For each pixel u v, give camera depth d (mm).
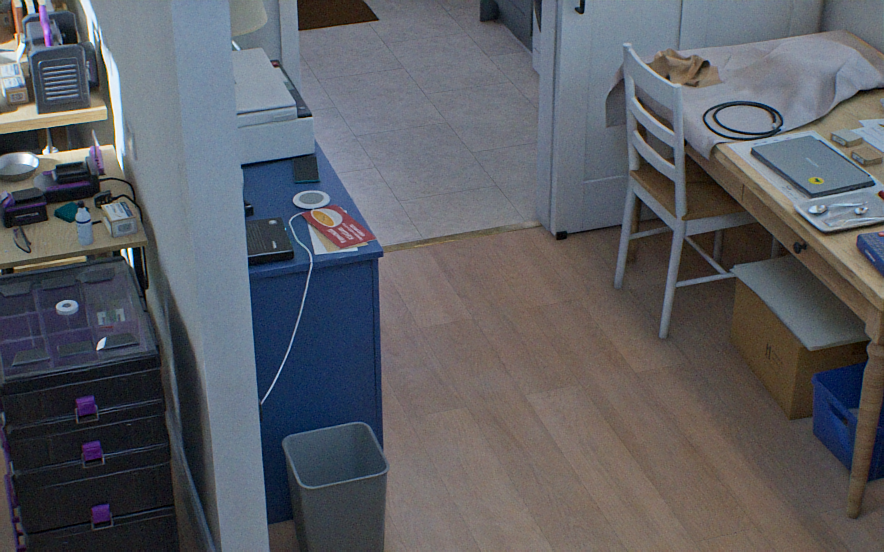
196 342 3861
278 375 4175
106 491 3978
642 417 4945
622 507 4573
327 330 4262
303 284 4169
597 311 5471
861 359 4871
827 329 4835
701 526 4500
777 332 4926
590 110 5693
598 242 5877
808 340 4785
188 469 4500
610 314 5454
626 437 4858
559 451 4800
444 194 6204
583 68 5588
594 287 5606
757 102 5096
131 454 3948
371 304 4267
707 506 4575
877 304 4128
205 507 4265
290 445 4325
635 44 5620
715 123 4986
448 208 6107
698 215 5117
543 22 5637
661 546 4428
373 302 4268
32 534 3975
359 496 4194
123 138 4712
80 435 3875
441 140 6609
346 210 4370
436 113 6833
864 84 5111
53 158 4740
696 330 5366
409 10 7844
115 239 4322
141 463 3970
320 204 4382
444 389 5080
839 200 4533
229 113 3493
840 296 4379
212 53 3413
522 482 4674
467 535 4472
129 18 4070
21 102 4880
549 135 5766
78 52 4746
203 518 4314
